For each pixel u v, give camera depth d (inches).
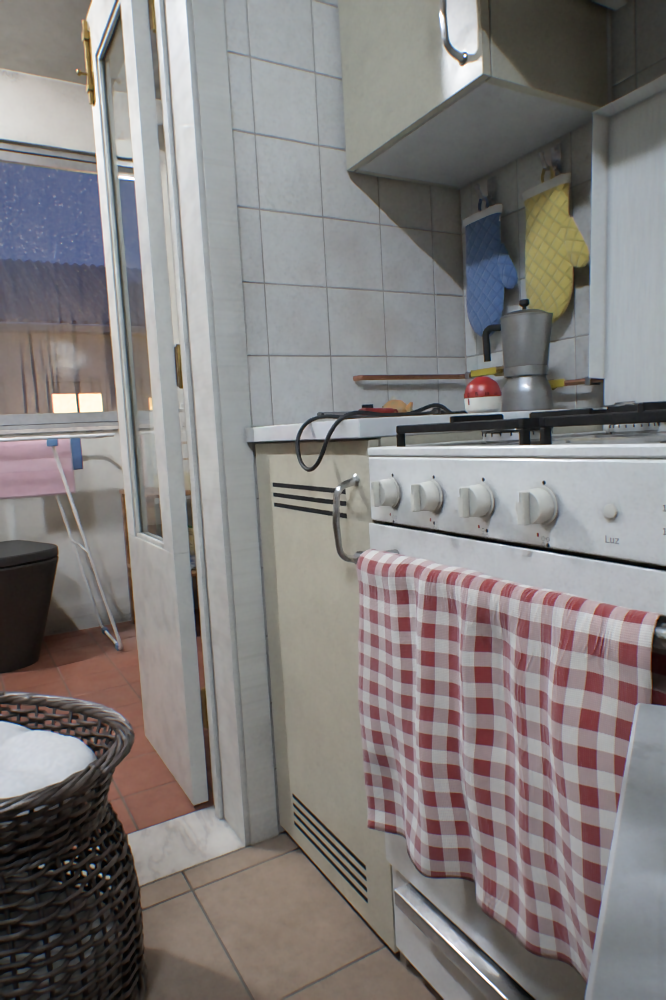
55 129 120.96
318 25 56.64
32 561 102.02
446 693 30.87
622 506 24.94
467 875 31.53
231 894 51.28
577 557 26.76
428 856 31.96
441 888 36.95
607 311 49.23
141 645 76.24
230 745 58.08
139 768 71.90
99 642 118.48
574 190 53.55
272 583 54.64
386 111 52.43
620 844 8.54
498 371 59.85
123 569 130.97
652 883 7.80
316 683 49.32
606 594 25.64
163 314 59.61
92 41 69.83
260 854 55.99
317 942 45.98
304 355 57.64
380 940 45.85
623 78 48.98
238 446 54.75
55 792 34.97
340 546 41.25
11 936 34.90
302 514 48.74
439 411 46.13
